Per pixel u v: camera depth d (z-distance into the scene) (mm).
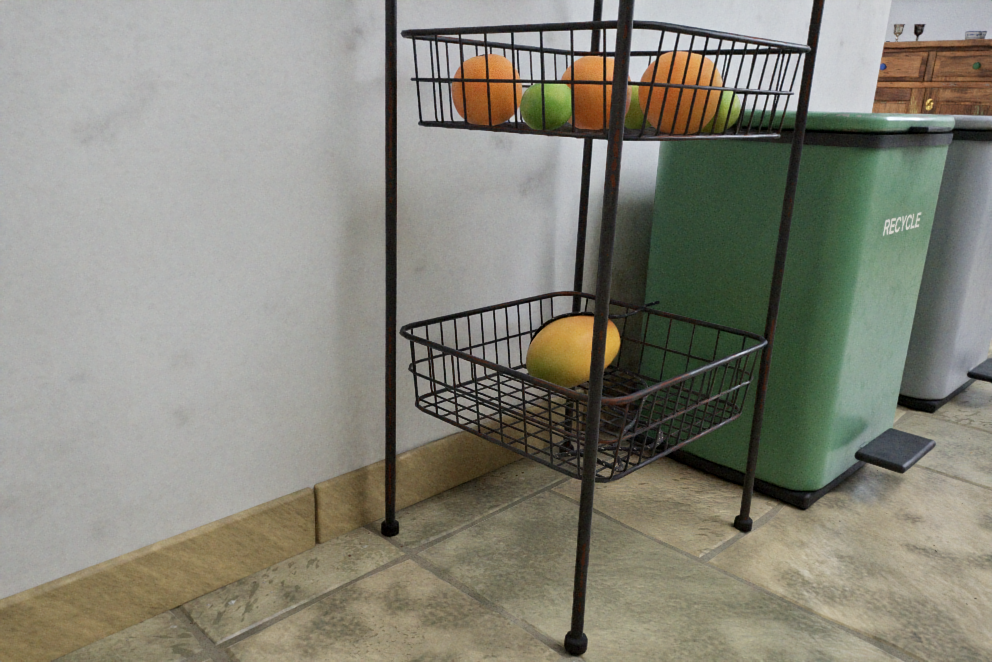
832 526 1002
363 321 902
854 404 1065
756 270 1017
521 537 945
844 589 872
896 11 4238
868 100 1797
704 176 1045
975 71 3664
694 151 1049
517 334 1037
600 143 1141
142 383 734
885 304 1063
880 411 1153
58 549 714
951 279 1333
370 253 888
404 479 989
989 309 1489
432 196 935
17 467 674
